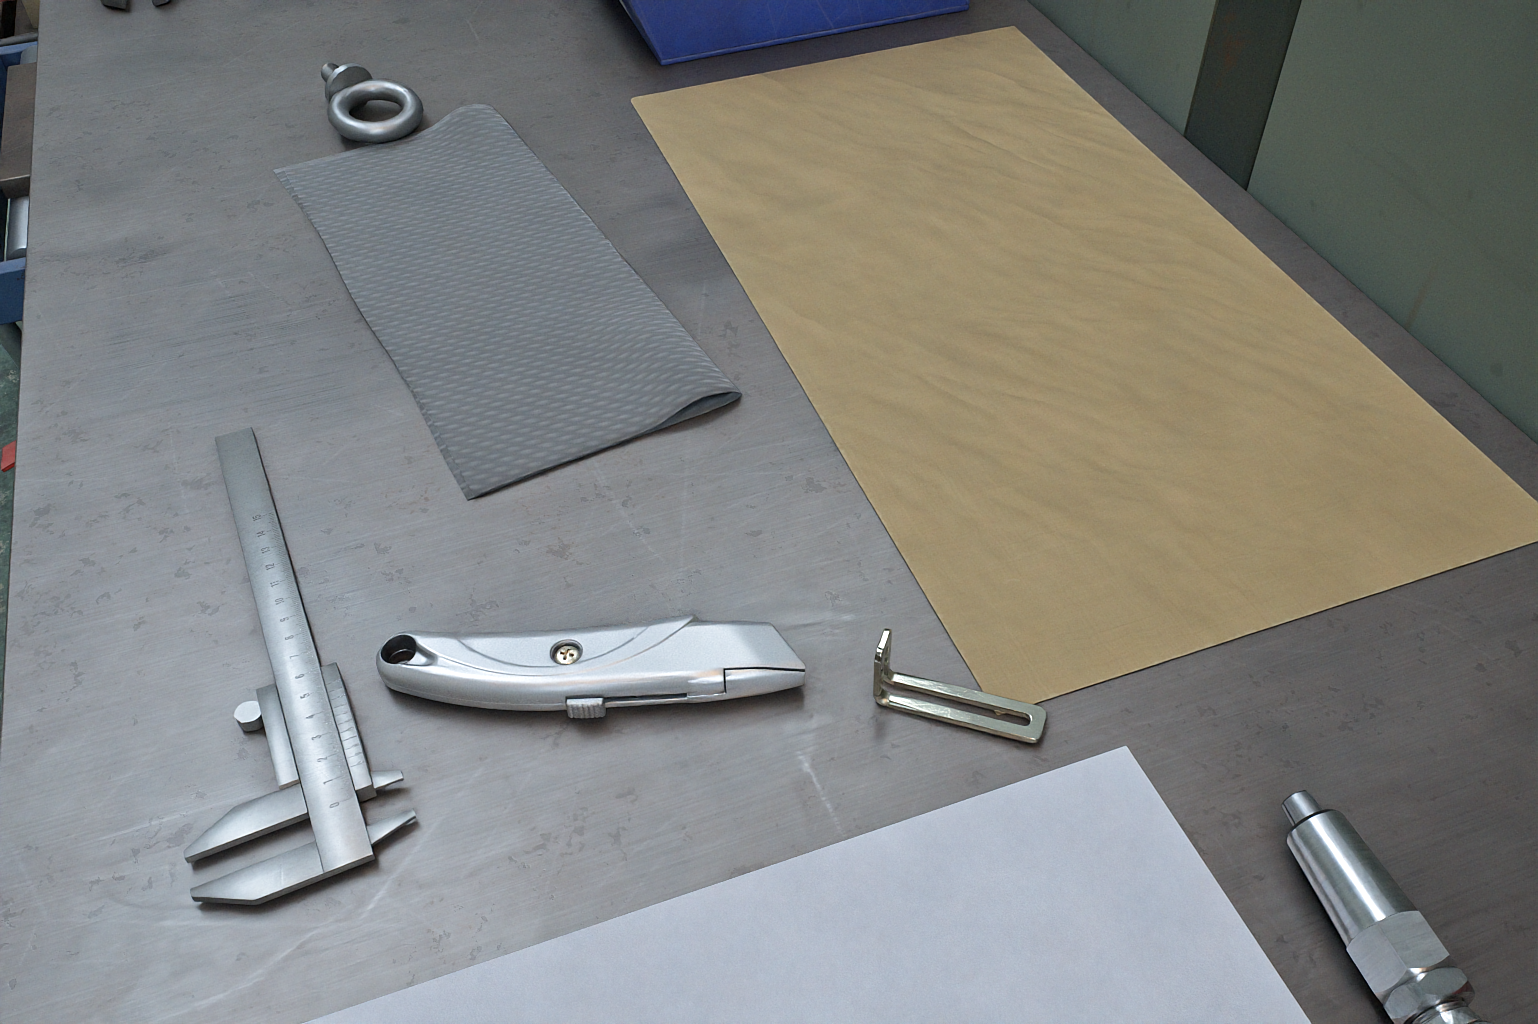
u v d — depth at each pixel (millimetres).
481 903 420
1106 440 567
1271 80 666
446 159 733
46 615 506
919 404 585
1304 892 419
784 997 397
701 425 578
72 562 525
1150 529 530
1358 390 588
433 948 409
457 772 454
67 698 478
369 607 507
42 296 651
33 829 440
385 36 843
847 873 425
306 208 699
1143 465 556
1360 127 617
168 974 404
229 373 607
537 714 471
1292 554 519
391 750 461
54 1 885
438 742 463
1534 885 420
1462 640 489
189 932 414
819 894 420
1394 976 379
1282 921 412
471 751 460
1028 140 742
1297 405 581
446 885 424
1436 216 587
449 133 747
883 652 455
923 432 572
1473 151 559
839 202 700
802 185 712
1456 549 520
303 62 820
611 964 405
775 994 397
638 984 400
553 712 471
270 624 495
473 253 668
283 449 571
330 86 753
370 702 475
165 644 495
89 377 606
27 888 425
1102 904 416
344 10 870
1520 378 566
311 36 844
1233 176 712
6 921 417
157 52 831
